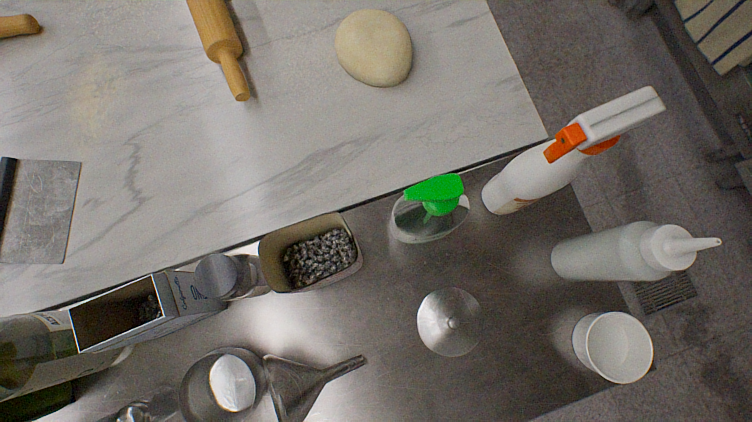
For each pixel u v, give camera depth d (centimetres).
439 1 62.0
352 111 57.8
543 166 39.4
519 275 53.1
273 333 51.0
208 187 55.0
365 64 54.5
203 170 55.5
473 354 50.9
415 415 49.2
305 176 55.6
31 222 52.9
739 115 129.2
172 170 55.4
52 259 52.3
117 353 46.7
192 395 46.5
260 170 55.6
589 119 28.4
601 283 53.1
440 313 50.6
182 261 52.8
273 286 38.5
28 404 42.4
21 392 35.4
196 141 56.4
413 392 49.8
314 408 49.2
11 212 52.9
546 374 50.5
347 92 58.4
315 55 59.6
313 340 50.9
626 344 50.9
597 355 50.6
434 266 53.2
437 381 50.1
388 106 58.0
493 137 57.3
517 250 53.8
